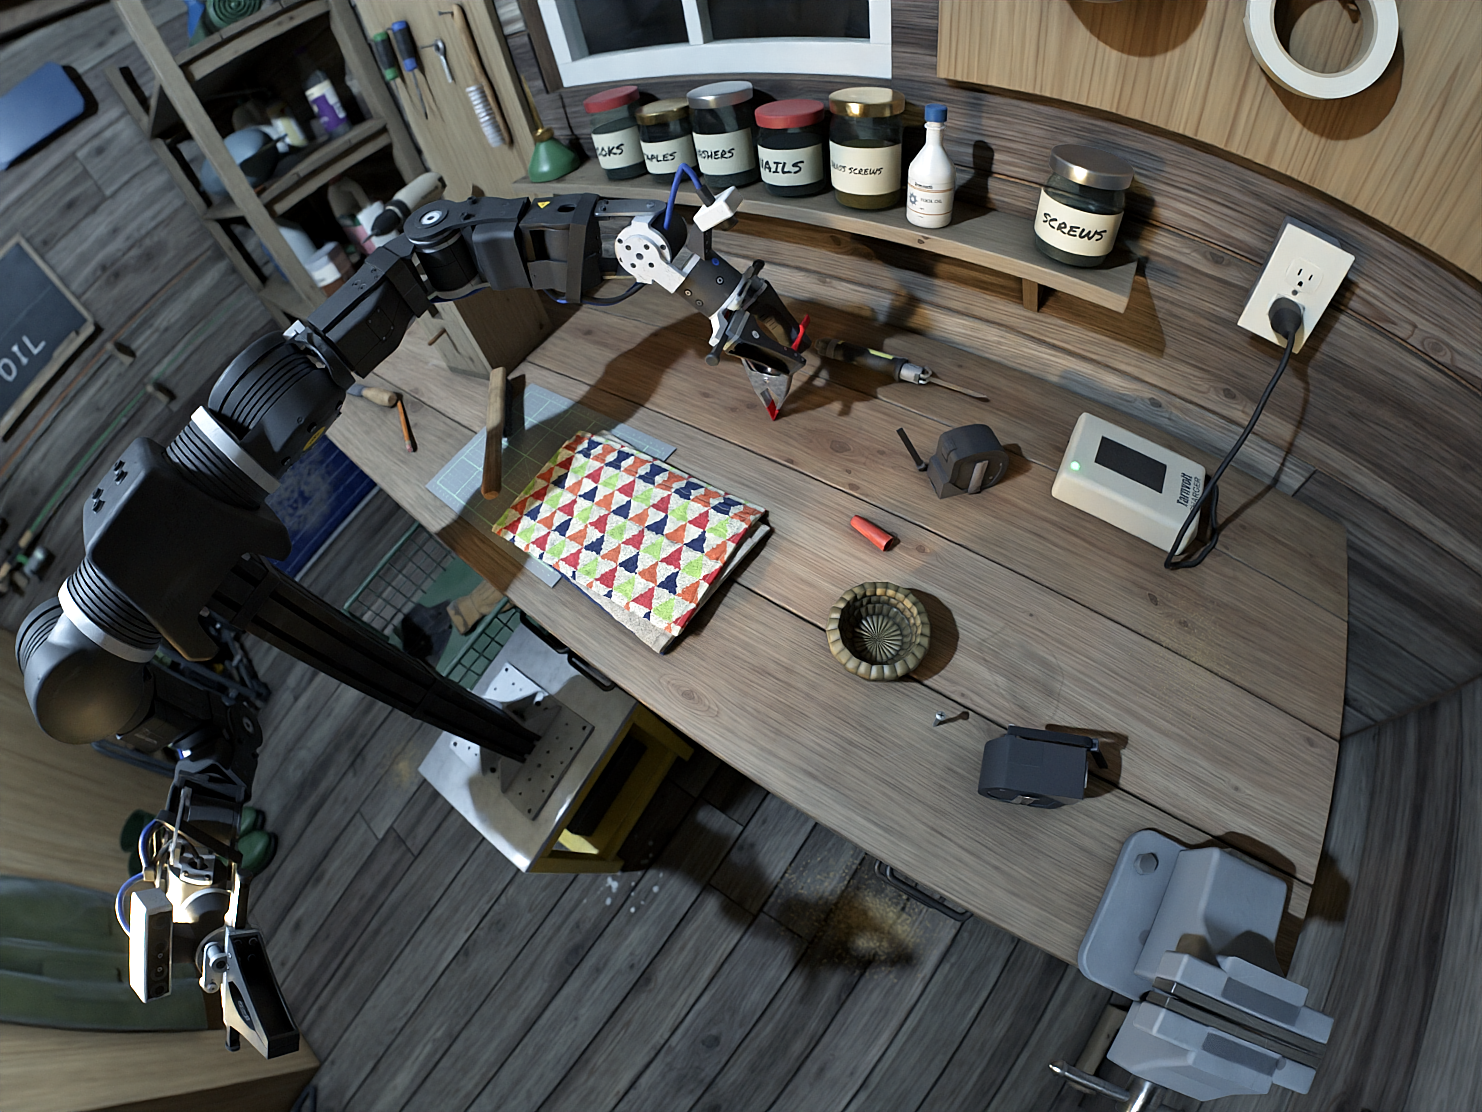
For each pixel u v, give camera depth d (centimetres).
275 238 79.6
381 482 69.6
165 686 34.3
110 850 84.9
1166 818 36.2
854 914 108.0
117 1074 41.4
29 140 52.3
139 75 72.5
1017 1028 88.7
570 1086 91.0
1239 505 50.3
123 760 103.0
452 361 77.9
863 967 101.6
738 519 54.7
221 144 60.2
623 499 57.7
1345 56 18.1
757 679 48.1
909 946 102.6
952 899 36.5
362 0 60.6
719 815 123.9
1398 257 25.9
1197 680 41.6
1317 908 53.6
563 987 104.2
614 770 108.7
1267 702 39.3
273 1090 74.7
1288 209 31.0
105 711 26.0
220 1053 67.4
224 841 33.8
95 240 86.6
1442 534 36.5
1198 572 47.1
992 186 48.7
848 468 59.3
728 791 126.8
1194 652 43.0
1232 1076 17.2
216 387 31.2
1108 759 39.8
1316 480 46.7
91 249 86.7
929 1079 85.9
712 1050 94.7
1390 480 38.9
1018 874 36.5
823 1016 96.8
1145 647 44.2
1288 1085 15.6
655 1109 87.6
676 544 53.9
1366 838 51.3
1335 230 29.0
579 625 53.2
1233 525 49.1
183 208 108.2
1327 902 52.2
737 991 101.6
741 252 77.1
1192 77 27.6
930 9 36.7
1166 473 48.6
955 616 48.8
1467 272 20.7
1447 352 26.8
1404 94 16.7
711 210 41.3
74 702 23.0
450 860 122.5
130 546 25.7
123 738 29.7
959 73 39.4
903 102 42.5
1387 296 28.8
